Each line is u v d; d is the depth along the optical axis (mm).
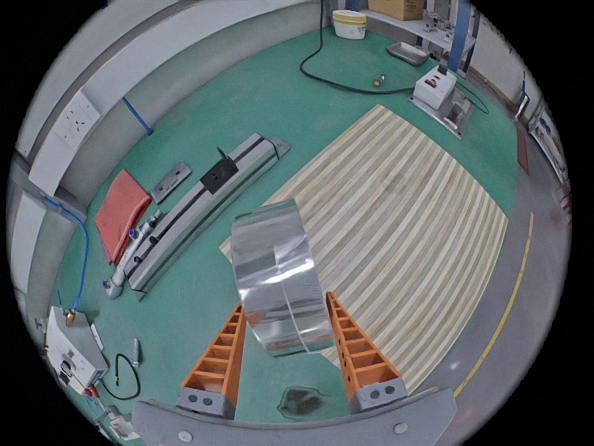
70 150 228
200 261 282
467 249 230
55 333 151
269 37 468
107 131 336
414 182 277
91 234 341
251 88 400
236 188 294
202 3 218
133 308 269
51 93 114
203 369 87
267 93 384
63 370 135
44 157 167
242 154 288
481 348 692
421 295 225
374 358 90
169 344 243
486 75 1368
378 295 235
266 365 223
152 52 246
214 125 371
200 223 283
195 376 79
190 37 278
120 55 194
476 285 209
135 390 210
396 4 377
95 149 334
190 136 373
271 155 308
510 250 854
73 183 318
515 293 733
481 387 547
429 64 394
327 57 420
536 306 586
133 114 370
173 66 359
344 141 316
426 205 263
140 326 257
